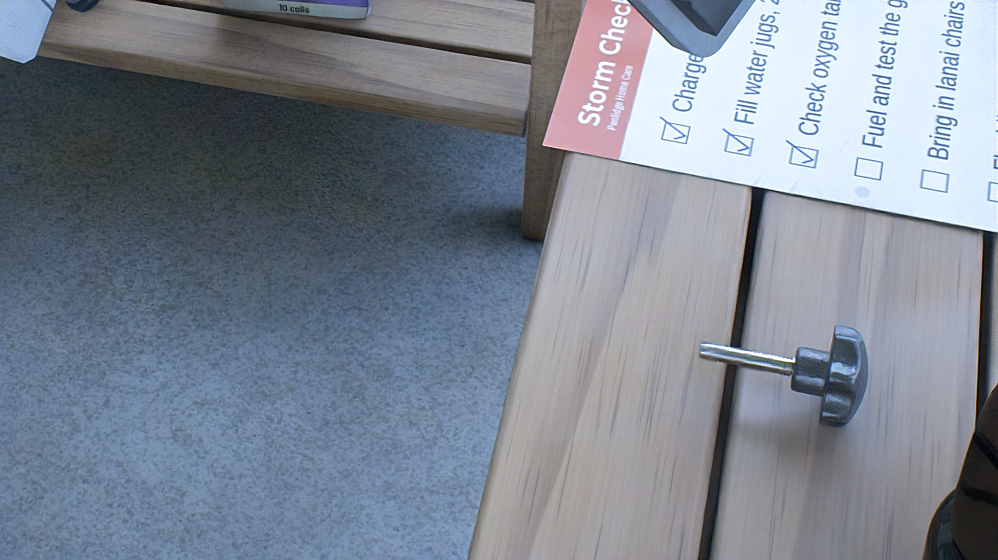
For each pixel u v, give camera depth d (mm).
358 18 1702
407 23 1699
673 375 671
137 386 1598
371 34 1696
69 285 1672
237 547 1493
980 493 538
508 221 1717
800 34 786
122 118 1808
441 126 1797
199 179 1754
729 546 624
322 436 1562
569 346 680
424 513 1512
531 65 1572
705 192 729
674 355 677
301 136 1790
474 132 1791
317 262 1686
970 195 724
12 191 1747
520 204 1730
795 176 733
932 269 702
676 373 672
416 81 1650
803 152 741
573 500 637
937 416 658
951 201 723
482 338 1628
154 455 1551
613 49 781
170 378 1603
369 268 1681
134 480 1535
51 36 1692
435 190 1743
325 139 1787
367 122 1801
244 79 1663
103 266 1686
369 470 1539
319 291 1664
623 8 797
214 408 1582
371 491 1526
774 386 667
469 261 1686
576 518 632
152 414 1578
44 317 1648
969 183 729
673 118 754
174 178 1756
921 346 679
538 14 1534
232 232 1711
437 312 1647
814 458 647
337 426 1569
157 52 1677
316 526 1505
